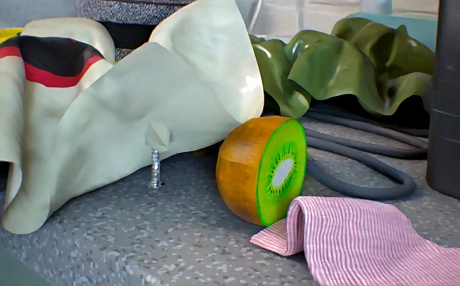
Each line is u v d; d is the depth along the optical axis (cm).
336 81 49.1
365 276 24.7
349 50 50.0
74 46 34.3
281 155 28.8
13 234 33.1
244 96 34.3
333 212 25.6
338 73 49.6
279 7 94.9
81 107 29.6
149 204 31.9
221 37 35.0
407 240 27.4
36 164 31.8
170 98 30.2
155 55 27.9
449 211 32.8
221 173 28.5
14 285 44.2
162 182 33.7
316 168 33.8
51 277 30.9
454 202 34.0
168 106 30.7
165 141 31.6
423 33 61.6
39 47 32.1
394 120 51.6
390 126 47.6
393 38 57.5
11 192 26.7
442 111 33.8
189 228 29.3
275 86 50.2
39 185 31.4
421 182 37.0
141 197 32.8
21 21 76.4
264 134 27.6
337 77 49.3
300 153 30.7
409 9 79.9
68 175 30.3
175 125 31.7
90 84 31.7
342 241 25.4
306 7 91.6
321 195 34.2
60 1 79.7
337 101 55.8
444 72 33.2
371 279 24.5
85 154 31.3
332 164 39.6
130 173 33.8
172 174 36.5
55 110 32.3
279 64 50.5
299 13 92.5
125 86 29.2
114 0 64.6
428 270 25.5
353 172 38.2
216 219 30.4
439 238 29.4
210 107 30.2
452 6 32.1
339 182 33.4
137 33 65.0
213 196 33.4
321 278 24.0
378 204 27.8
